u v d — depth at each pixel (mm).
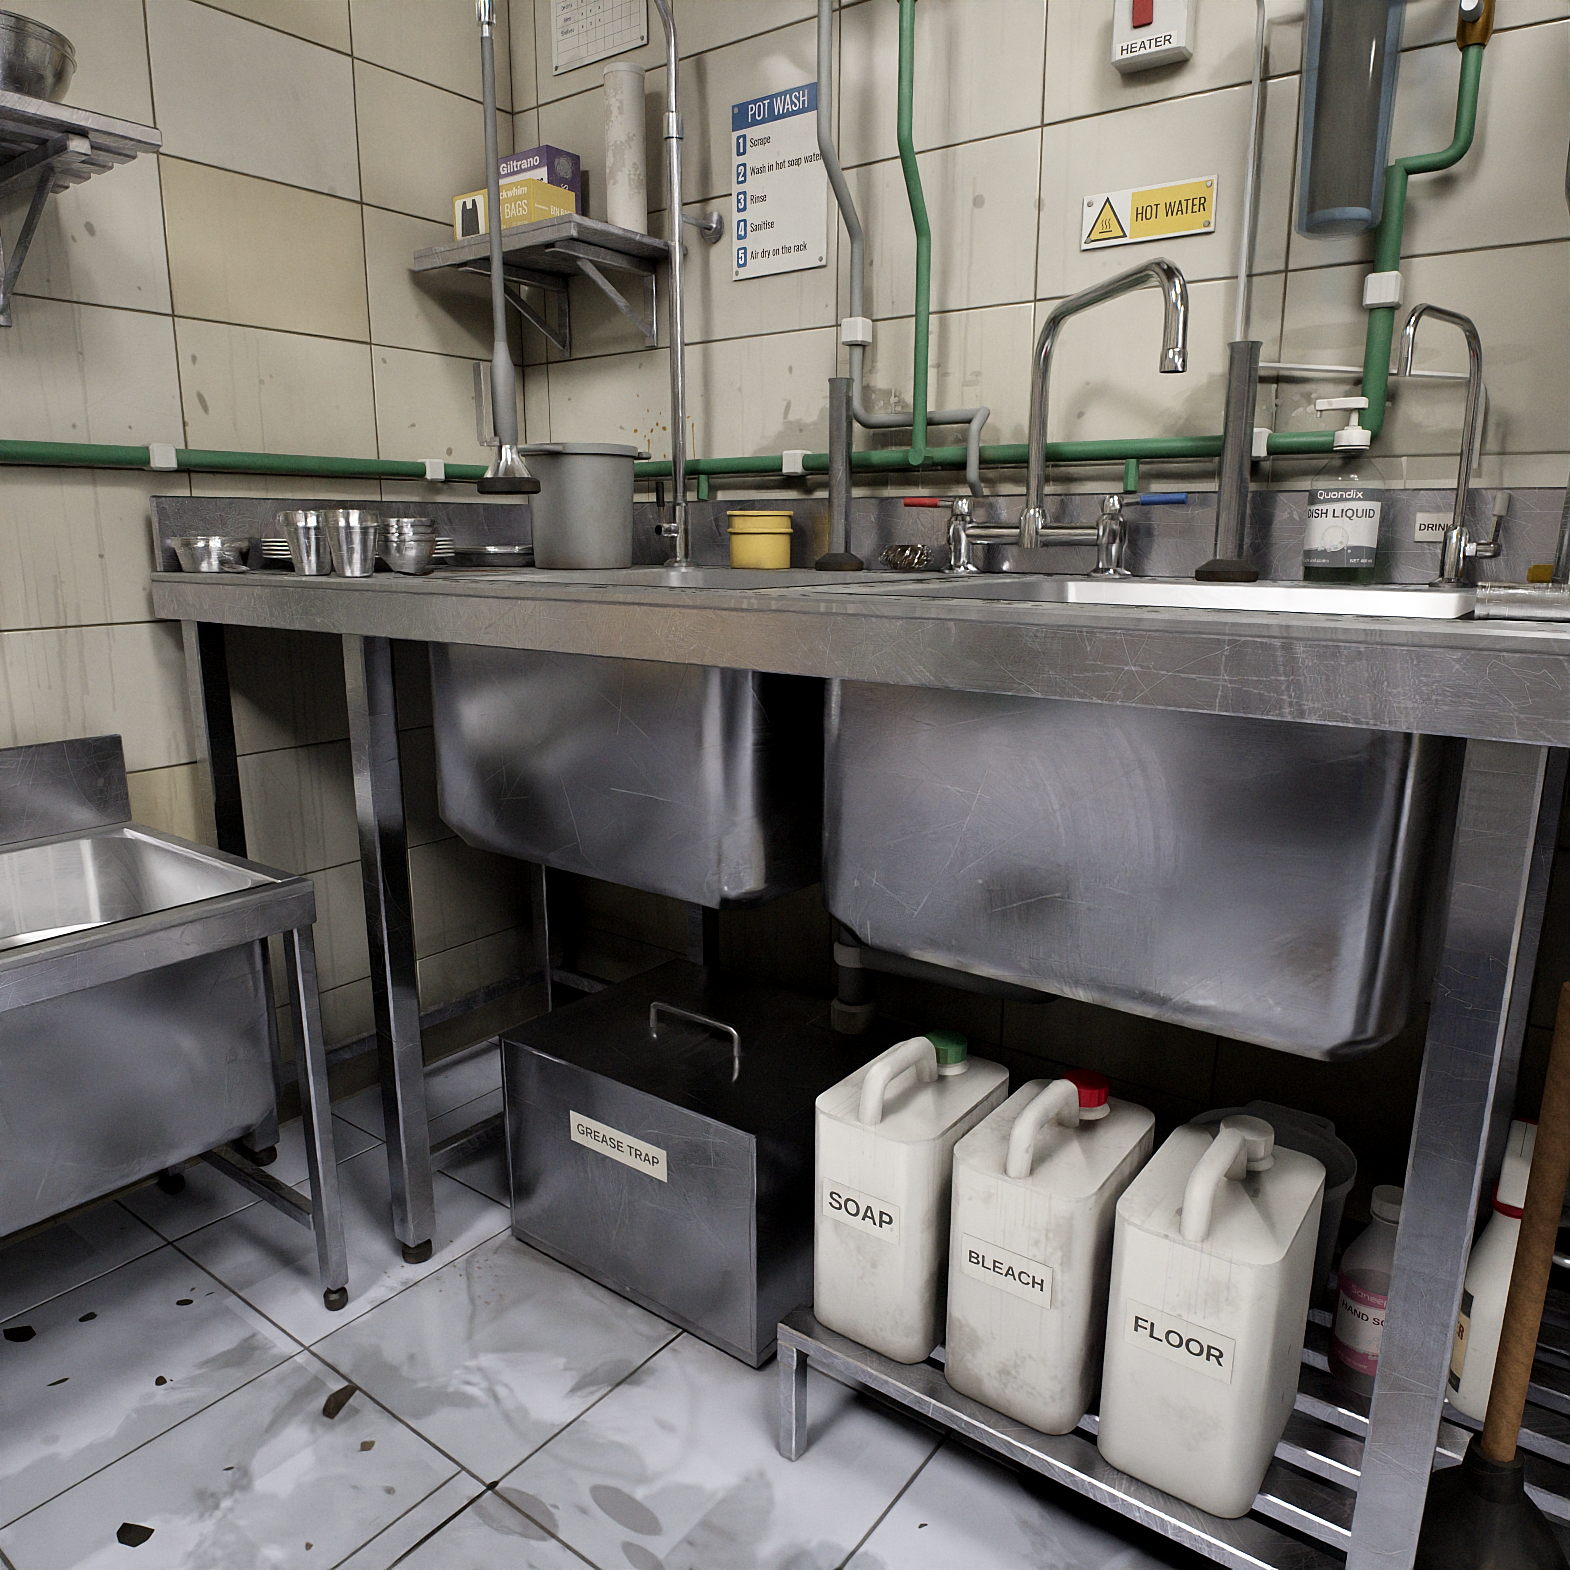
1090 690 748
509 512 1947
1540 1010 1225
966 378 1494
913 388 1471
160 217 1475
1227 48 1238
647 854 1135
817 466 1609
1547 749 623
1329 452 1221
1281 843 766
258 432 1622
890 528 1564
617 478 1577
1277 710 679
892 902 967
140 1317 1360
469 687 1256
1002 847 894
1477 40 1071
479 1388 1253
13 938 1341
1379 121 1166
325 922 1817
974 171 1436
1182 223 1296
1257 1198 924
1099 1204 950
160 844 1412
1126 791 825
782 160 1594
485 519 1909
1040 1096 993
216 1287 1417
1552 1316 1143
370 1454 1157
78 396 1428
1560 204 1089
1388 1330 728
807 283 1612
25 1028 1067
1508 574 1143
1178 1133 1027
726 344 1715
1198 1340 876
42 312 1382
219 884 1330
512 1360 1297
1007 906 901
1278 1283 851
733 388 1722
